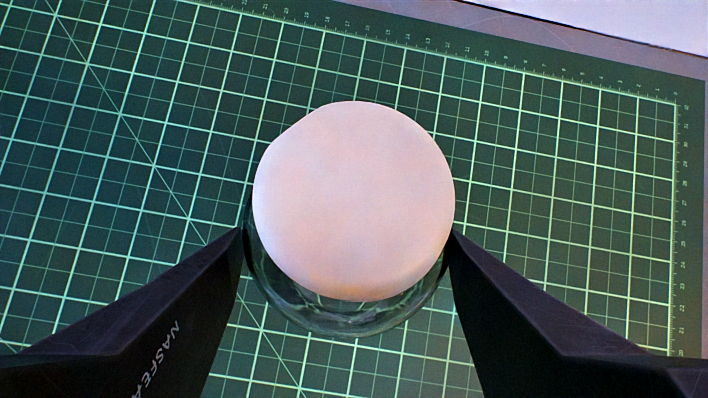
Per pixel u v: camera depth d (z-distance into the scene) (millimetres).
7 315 215
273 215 75
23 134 232
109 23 248
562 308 86
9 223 223
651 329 246
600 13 265
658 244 256
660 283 252
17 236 223
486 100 263
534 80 268
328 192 77
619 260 252
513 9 276
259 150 243
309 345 227
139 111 241
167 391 86
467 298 111
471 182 252
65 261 223
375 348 230
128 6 251
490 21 276
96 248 225
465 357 233
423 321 235
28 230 224
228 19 256
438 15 273
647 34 275
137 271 225
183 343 90
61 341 72
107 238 227
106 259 225
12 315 216
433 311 236
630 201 260
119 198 231
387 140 79
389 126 80
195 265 99
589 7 262
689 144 271
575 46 279
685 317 249
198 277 94
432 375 230
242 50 253
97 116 238
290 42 257
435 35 267
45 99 237
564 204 255
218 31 254
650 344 244
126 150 236
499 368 95
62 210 227
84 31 246
